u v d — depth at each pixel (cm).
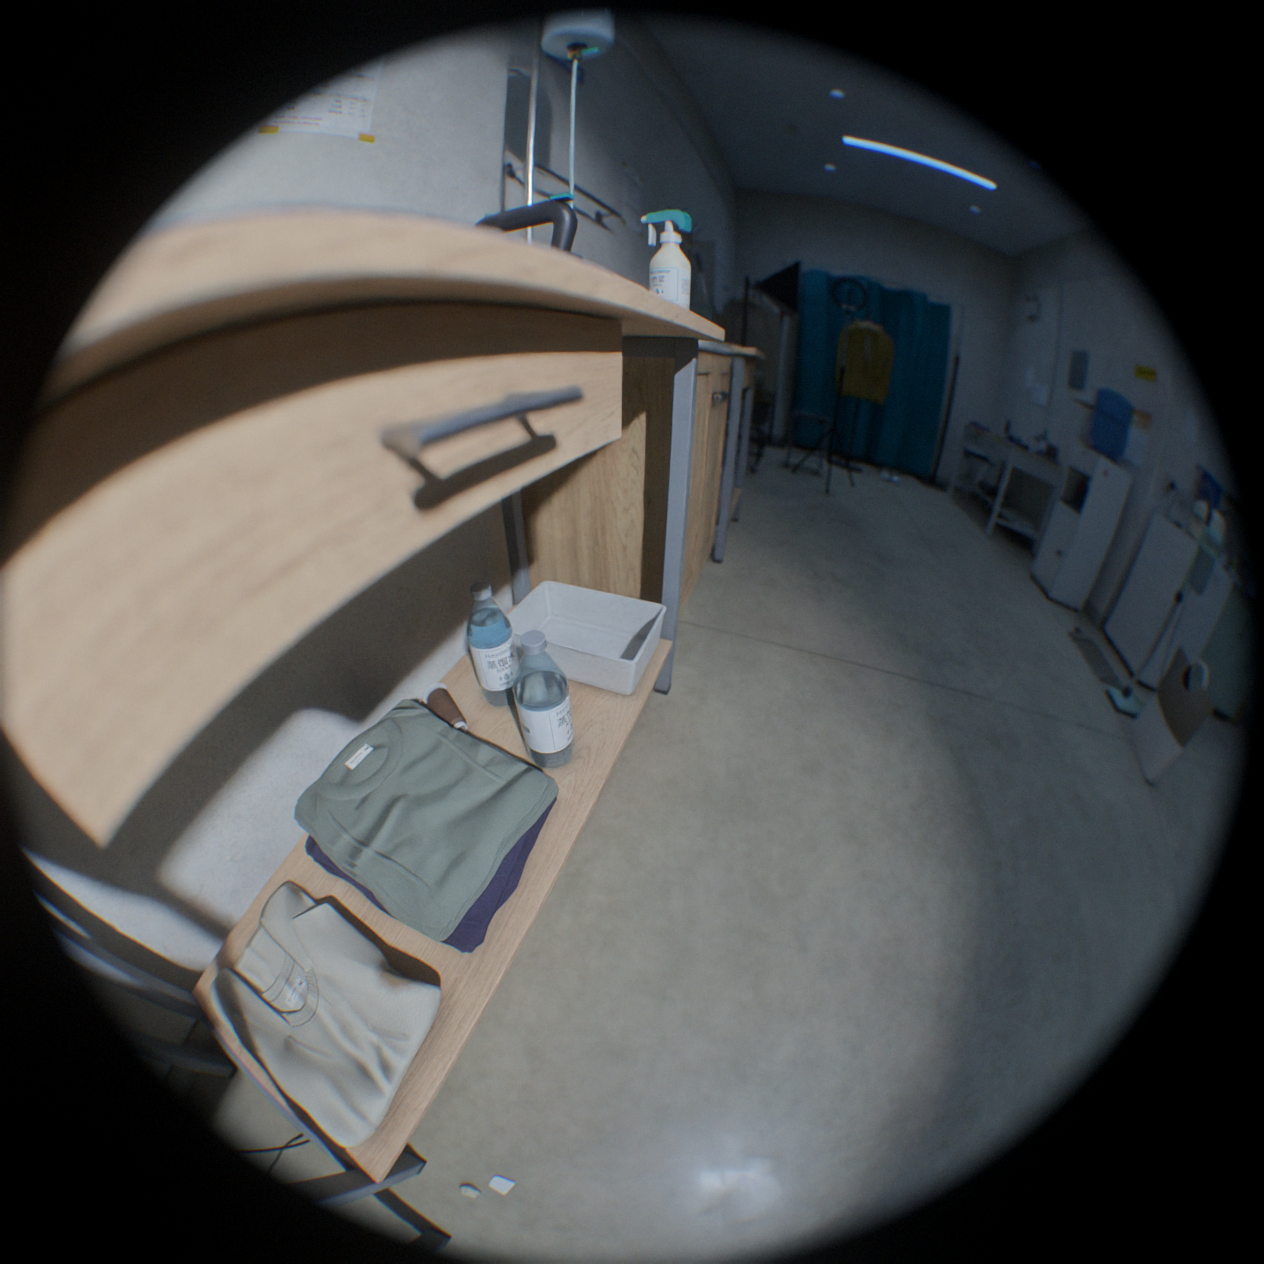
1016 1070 23.2
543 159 57.0
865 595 152.1
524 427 25.6
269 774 52.0
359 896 48.4
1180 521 76.6
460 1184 21.5
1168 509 80.9
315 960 36.4
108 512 5.3
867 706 105.1
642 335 58.2
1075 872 53.0
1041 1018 29.7
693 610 140.5
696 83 79.9
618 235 104.2
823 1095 35.0
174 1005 18.9
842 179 166.6
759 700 107.9
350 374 12.6
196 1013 22.3
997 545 220.2
